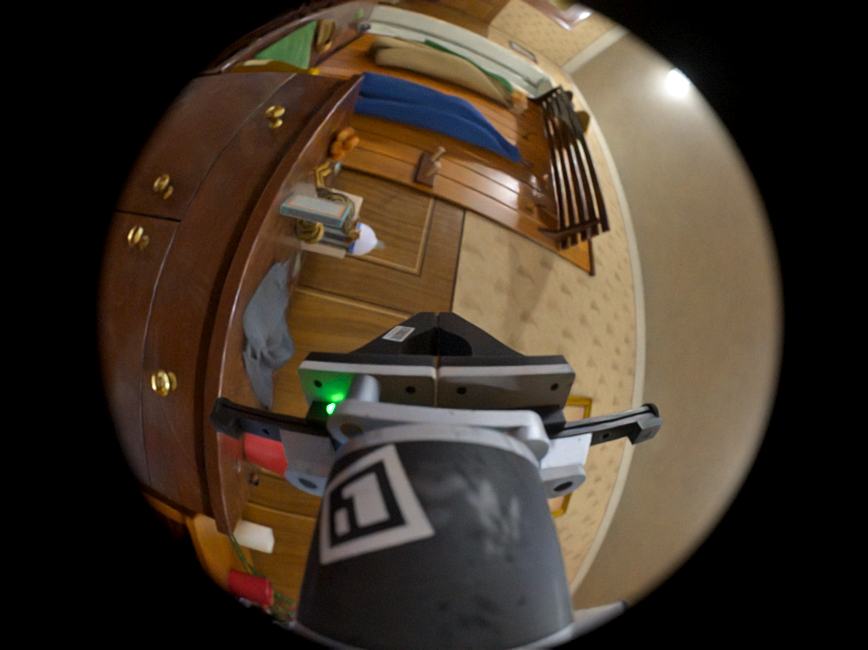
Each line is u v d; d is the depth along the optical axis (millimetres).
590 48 1528
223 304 213
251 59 272
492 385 74
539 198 1006
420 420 56
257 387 358
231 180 231
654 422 69
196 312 204
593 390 1006
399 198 749
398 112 709
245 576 206
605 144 1736
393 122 766
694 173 912
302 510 499
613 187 1503
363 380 70
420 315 140
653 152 1251
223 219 227
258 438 295
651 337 1298
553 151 1098
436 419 57
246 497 257
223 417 68
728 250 742
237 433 69
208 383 193
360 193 699
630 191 1542
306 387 75
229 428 67
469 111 764
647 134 1266
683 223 1084
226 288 217
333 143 387
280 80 262
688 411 902
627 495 1062
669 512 711
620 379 1126
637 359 1245
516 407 78
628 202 1568
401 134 771
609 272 1197
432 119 746
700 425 788
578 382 964
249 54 247
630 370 1188
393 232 726
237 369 254
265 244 272
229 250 230
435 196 801
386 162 732
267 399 408
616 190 1520
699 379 888
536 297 916
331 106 291
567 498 856
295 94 276
